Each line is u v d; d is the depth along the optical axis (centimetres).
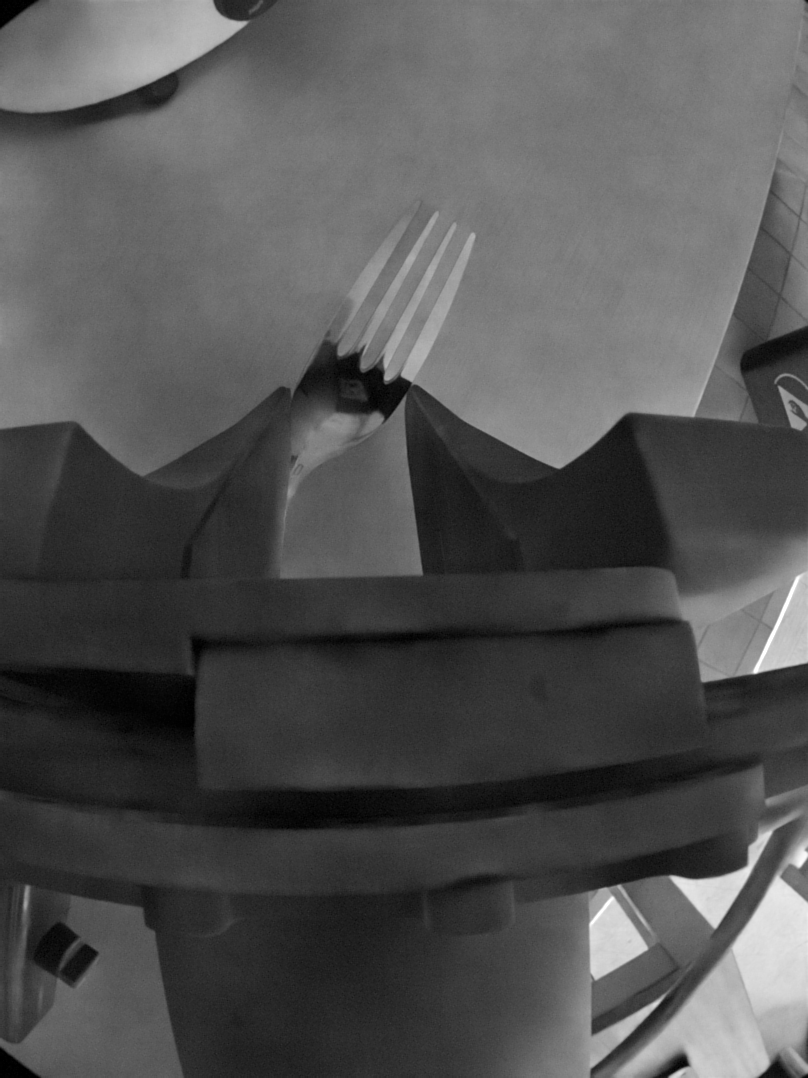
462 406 24.1
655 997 29.2
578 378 24.7
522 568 6.5
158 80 19.0
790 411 108.8
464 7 21.5
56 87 15.7
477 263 23.5
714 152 24.4
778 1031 174.1
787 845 7.5
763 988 160.0
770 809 7.4
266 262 22.3
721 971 29.6
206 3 15.2
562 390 24.7
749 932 149.6
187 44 17.2
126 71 16.8
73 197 20.3
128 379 22.0
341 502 23.9
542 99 22.9
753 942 151.3
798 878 139.0
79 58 14.4
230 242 21.9
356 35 21.1
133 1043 25.7
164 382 22.2
